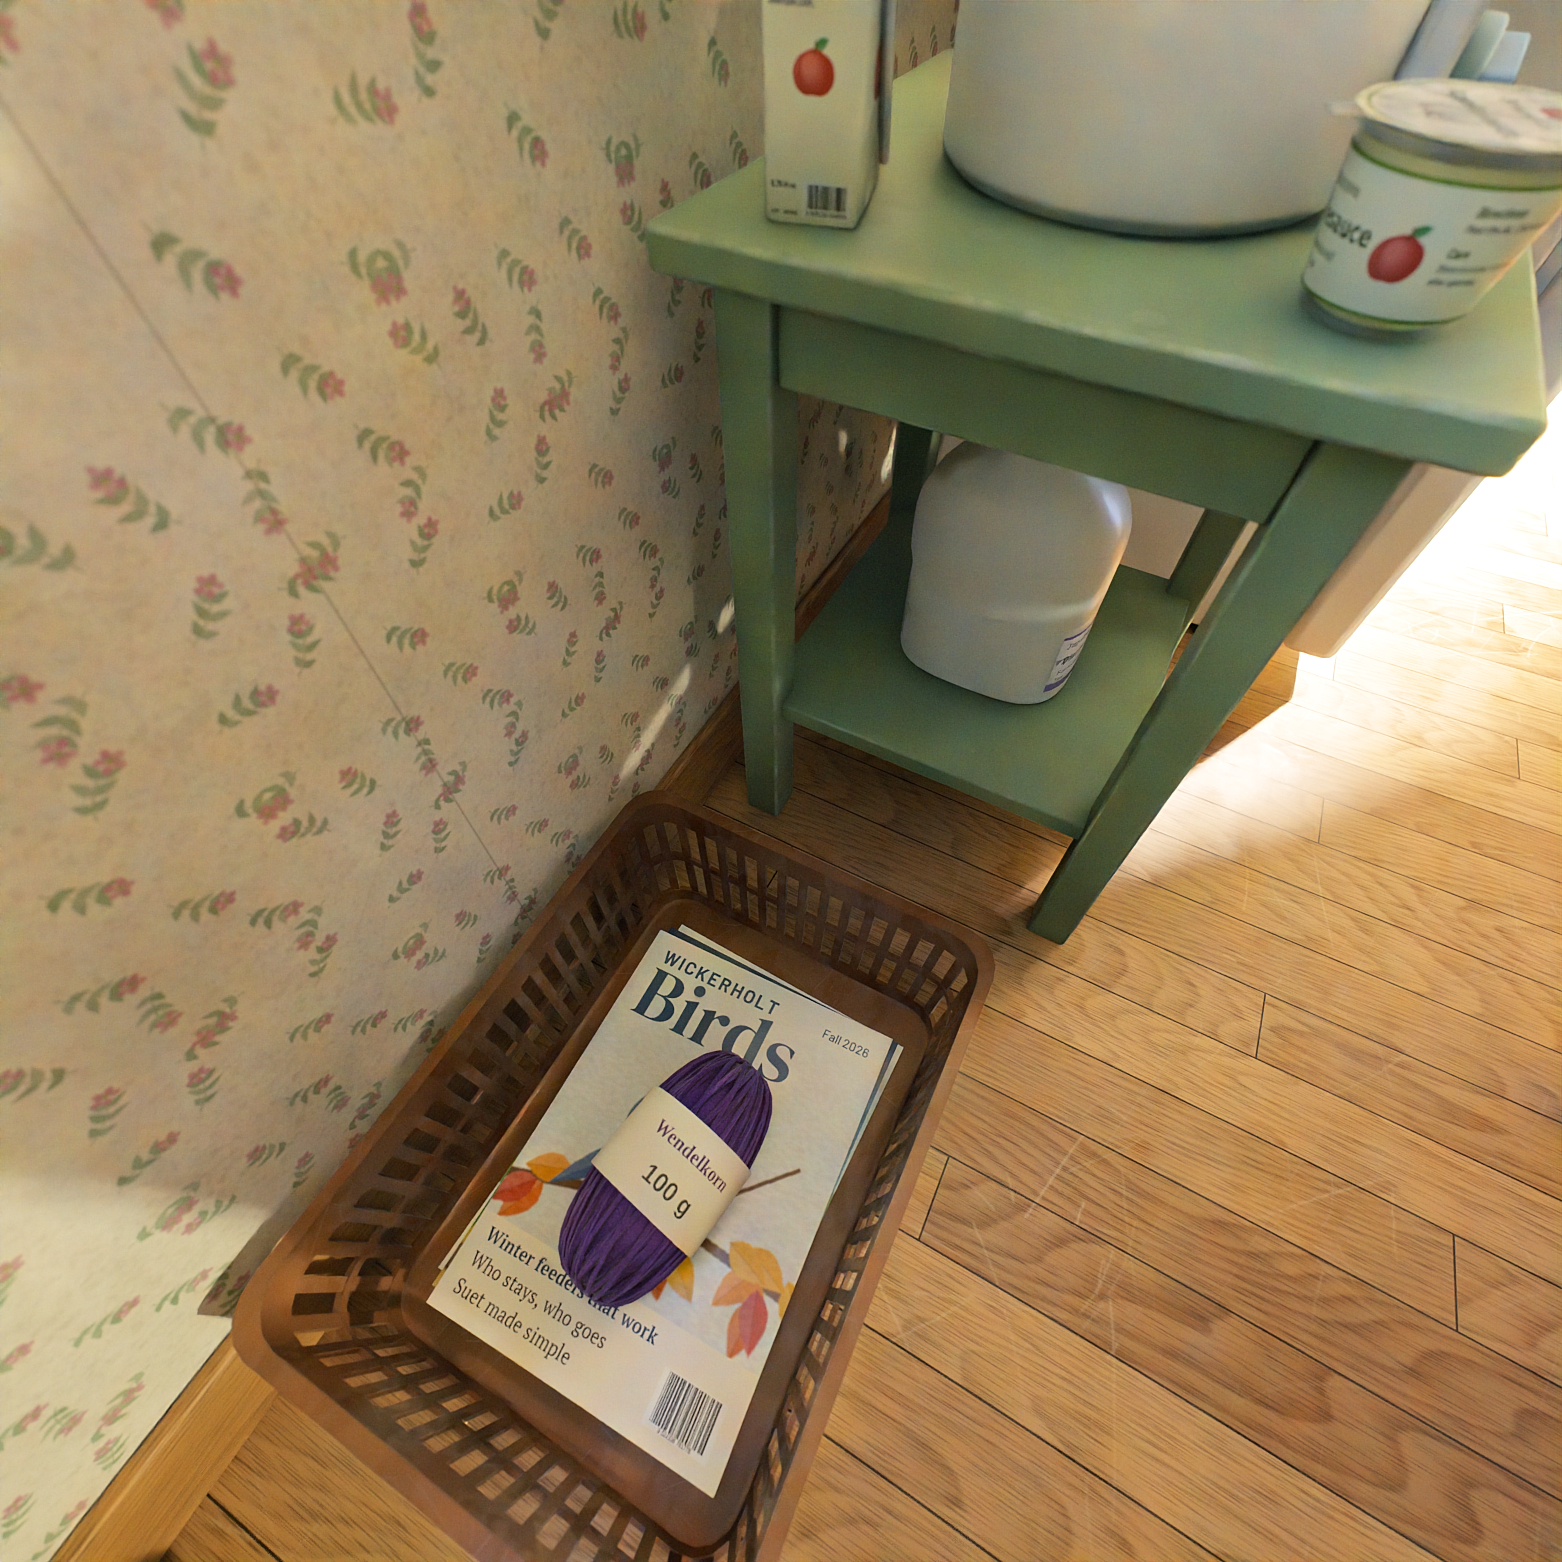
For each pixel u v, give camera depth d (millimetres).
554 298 326
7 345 186
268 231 223
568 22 285
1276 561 319
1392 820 704
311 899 333
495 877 455
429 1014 447
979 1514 422
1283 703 789
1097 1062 567
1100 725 572
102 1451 353
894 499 726
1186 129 288
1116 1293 482
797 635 744
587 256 334
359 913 363
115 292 199
